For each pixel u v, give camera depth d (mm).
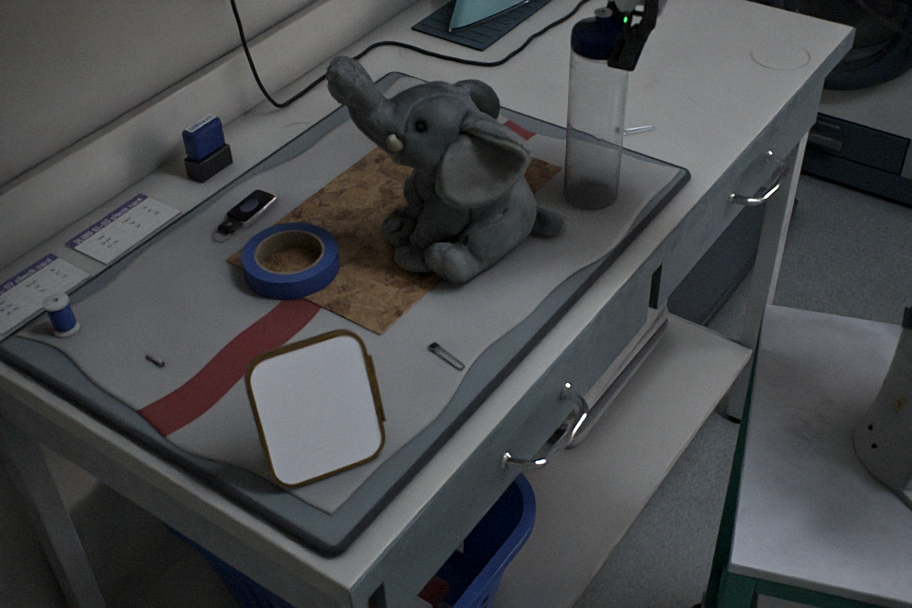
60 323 1211
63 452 1298
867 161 2833
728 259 2669
